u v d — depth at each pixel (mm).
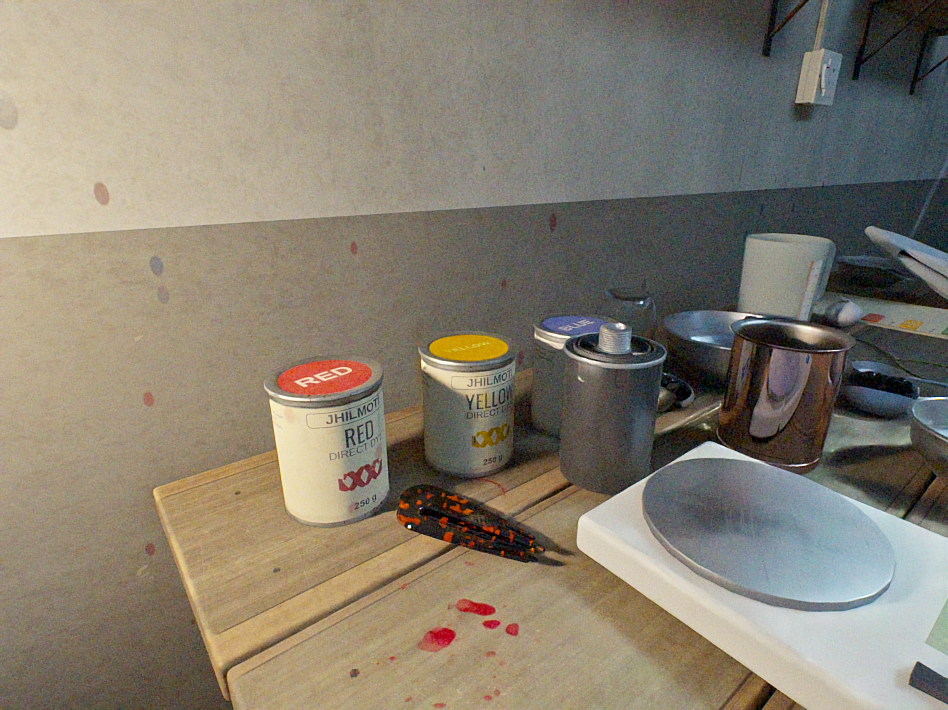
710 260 969
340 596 331
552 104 630
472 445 444
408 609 321
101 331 407
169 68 390
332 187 490
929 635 260
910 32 1279
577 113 660
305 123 460
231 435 494
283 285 486
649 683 276
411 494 419
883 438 521
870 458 486
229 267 453
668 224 852
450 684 275
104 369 415
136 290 415
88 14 354
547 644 298
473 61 548
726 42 817
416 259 569
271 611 320
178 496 430
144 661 500
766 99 939
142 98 385
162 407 450
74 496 426
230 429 492
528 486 443
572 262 730
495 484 446
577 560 361
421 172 545
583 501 424
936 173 1758
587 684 275
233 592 334
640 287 850
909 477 457
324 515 388
